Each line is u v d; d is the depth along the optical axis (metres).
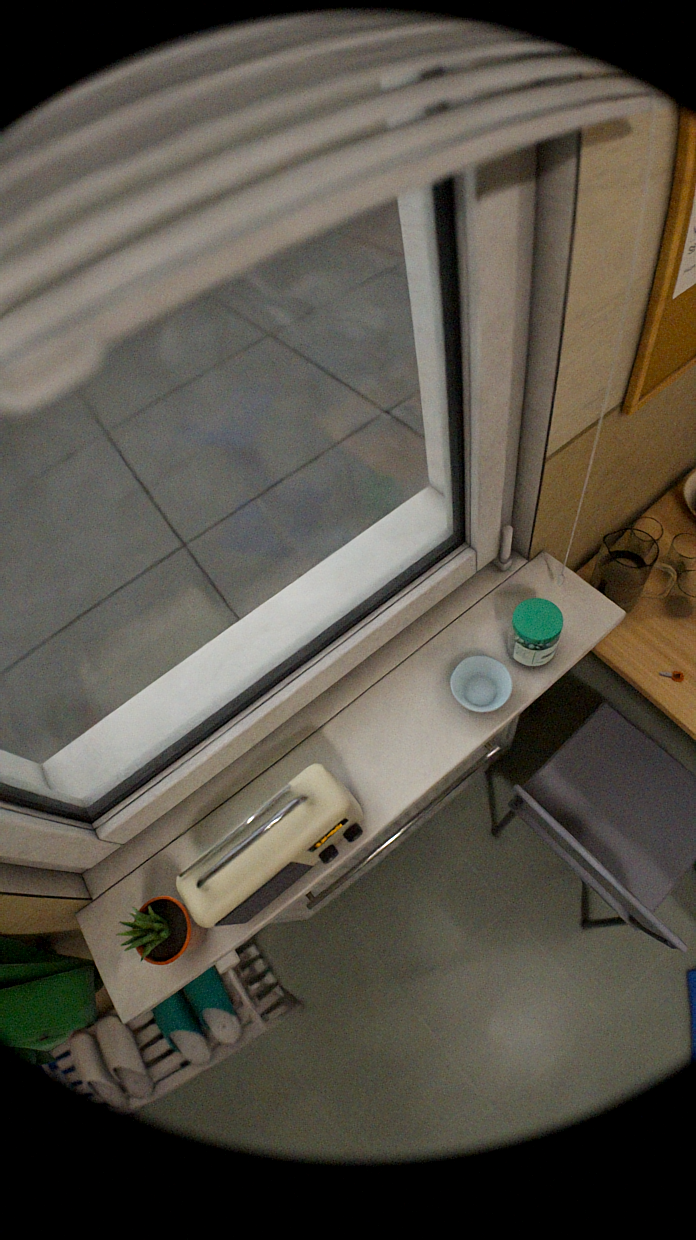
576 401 0.706
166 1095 1.288
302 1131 1.194
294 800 0.639
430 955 1.418
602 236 0.512
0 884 0.624
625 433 0.886
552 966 1.342
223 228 0.241
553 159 0.445
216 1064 1.333
